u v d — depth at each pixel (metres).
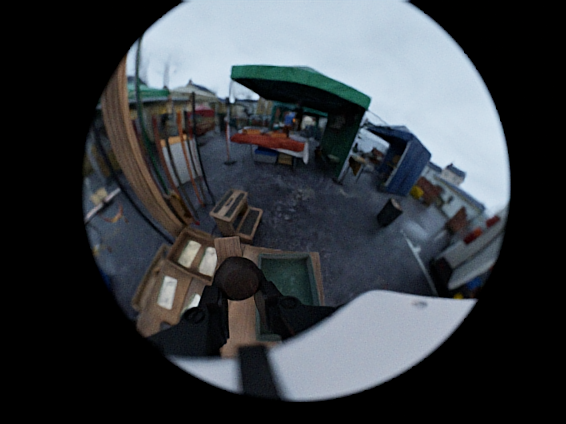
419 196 3.490
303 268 0.281
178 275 0.136
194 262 0.189
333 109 3.391
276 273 0.252
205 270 0.187
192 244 0.228
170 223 0.196
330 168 3.060
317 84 1.371
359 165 2.681
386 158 4.564
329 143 3.638
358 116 1.894
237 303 0.154
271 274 0.247
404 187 2.913
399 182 2.776
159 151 0.319
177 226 0.228
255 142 2.104
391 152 4.200
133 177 0.075
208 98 3.296
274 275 0.246
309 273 0.262
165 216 0.178
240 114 7.806
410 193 3.973
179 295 0.096
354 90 1.377
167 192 0.200
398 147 3.719
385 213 1.508
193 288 0.134
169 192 0.212
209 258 0.221
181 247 0.201
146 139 0.099
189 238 0.238
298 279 0.248
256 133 2.143
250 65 1.098
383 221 1.520
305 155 2.261
